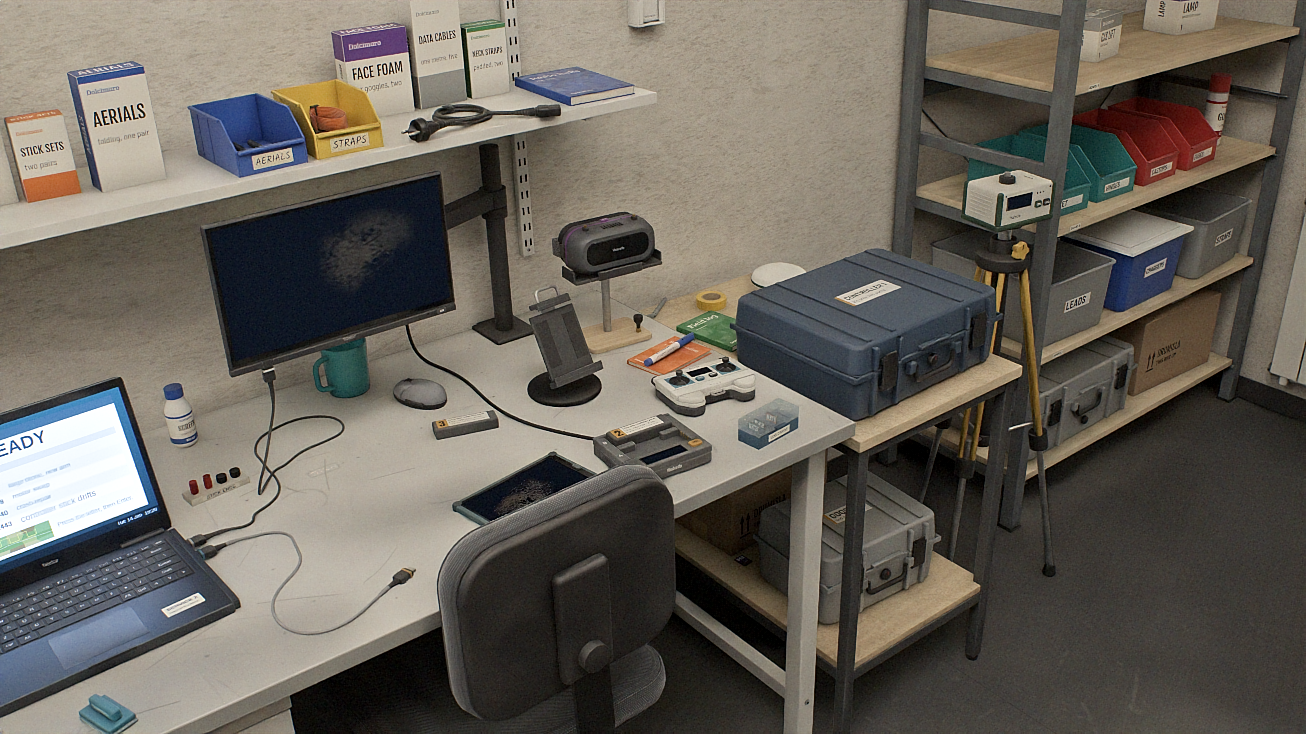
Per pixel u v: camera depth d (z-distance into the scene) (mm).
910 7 2723
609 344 2188
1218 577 2762
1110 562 2828
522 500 1727
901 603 2396
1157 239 2982
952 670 2505
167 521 1671
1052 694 2431
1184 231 3033
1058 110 2492
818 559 2065
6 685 1379
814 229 2805
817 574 2079
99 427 1611
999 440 2284
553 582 1527
